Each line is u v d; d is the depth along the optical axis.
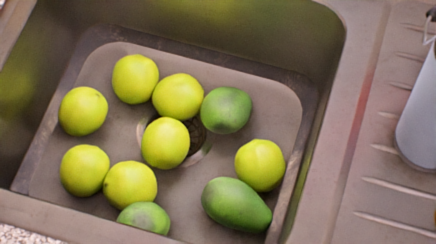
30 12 1.029
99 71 1.196
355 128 0.953
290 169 1.112
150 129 1.084
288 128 1.152
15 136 1.070
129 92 1.127
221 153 1.135
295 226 0.892
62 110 1.097
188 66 1.200
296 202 0.939
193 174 1.119
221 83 1.188
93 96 1.102
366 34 1.013
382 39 1.017
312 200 0.907
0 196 0.906
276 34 1.121
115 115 1.162
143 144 1.082
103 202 1.098
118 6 1.176
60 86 1.163
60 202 1.097
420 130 0.854
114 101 1.173
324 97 1.056
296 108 1.166
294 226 0.892
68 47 1.171
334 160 0.930
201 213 1.091
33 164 1.114
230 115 1.080
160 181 1.114
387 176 0.928
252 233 1.077
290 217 0.969
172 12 1.150
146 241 0.882
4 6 1.028
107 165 1.073
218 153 1.135
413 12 1.038
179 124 1.094
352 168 0.933
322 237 0.886
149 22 1.186
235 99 1.091
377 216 0.902
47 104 1.142
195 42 1.191
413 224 0.901
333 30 1.057
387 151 0.943
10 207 0.900
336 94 0.972
